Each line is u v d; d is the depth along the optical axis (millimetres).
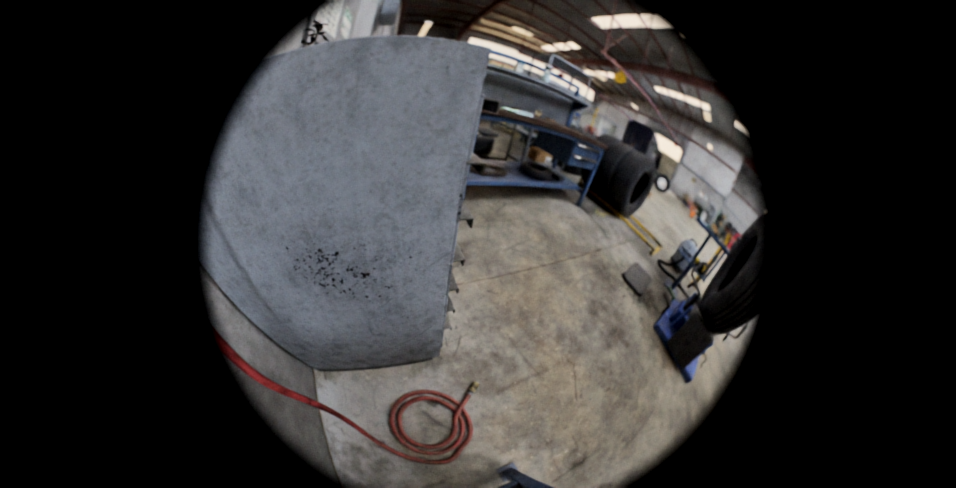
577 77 15198
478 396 683
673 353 814
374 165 218
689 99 5959
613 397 681
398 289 385
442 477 342
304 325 333
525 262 1391
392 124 194
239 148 87
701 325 712
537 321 1045
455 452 447
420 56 147
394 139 208
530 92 1803
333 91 130
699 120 7408
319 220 222
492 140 3006
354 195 229
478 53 166
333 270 286
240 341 171
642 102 12753
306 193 189
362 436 396
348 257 285
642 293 1322
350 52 107
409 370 711
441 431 523
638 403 620
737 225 8087
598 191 2586
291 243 214
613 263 1607
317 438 264
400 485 265
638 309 1215
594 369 830
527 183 1932
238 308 203
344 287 320
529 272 1325
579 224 1997
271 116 99
